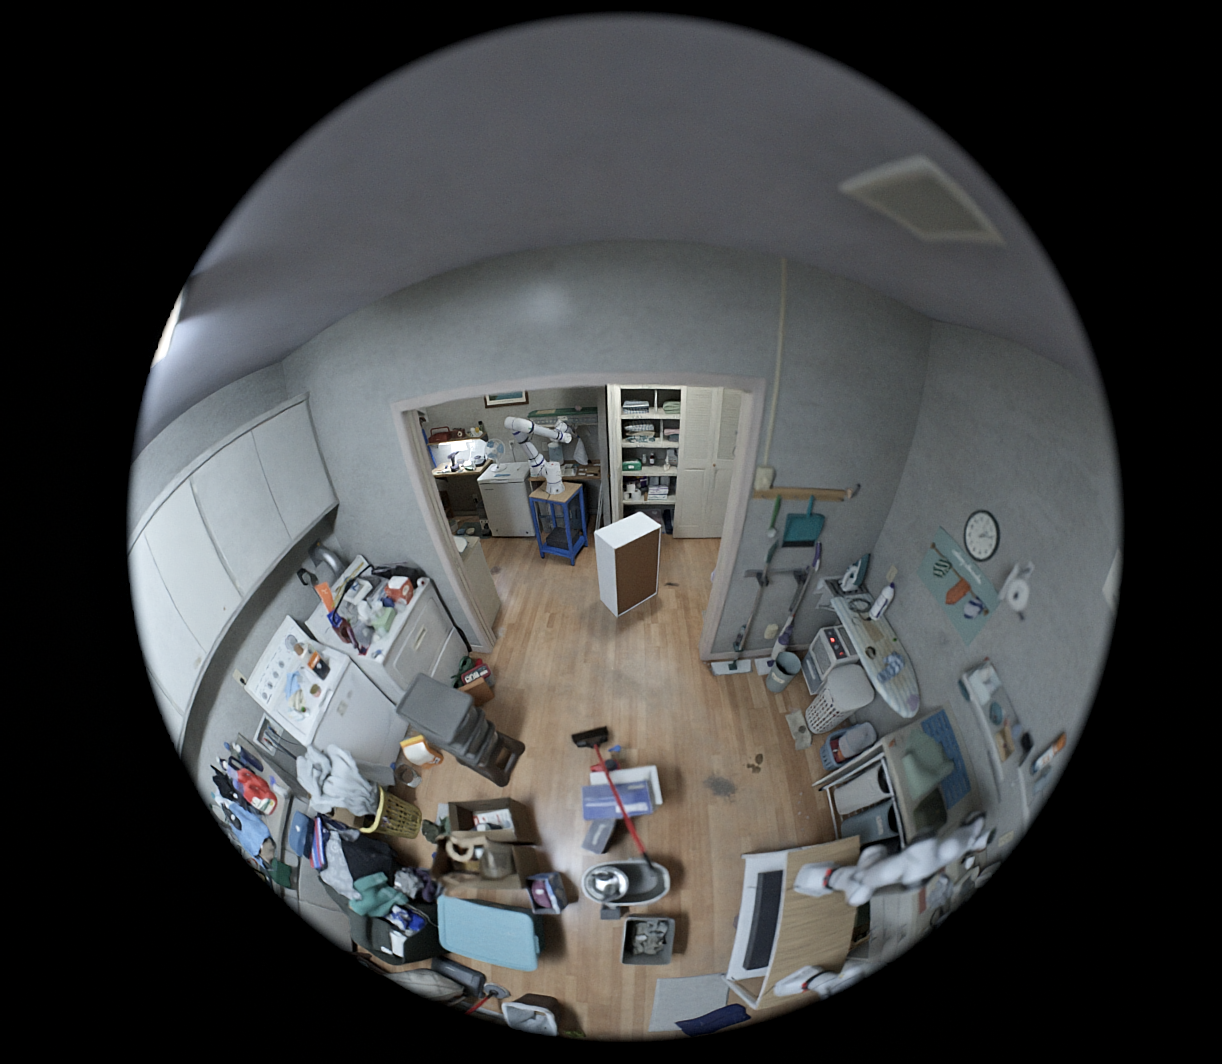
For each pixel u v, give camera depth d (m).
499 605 2.922
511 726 1.923
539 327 1.160
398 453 1.470
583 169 0.391
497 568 3.411
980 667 0.625
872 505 1.590
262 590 1.027
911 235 0.307
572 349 1.218
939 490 1.138
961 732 0.678
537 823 1.340
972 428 0.827
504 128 0.190
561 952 0.541
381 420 1.354
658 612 2.875
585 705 2.106
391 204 0.295
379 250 0.495
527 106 0.144
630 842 1.263
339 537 1.830
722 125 0.201
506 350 1.210
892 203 0.223
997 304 0.267
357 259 0.472
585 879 0.919
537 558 3.562
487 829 1.094
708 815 1.381
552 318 1.140
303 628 1.377
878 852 0.384
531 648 2.533
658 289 1.068
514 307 1.103
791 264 0.940
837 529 1.696
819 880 0.498
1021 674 0.403
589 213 0.661
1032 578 0.456
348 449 1.435
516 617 2.822
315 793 0.559
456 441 3.518
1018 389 0.445
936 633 1.094
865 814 0.893
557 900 0.782
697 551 3.620
